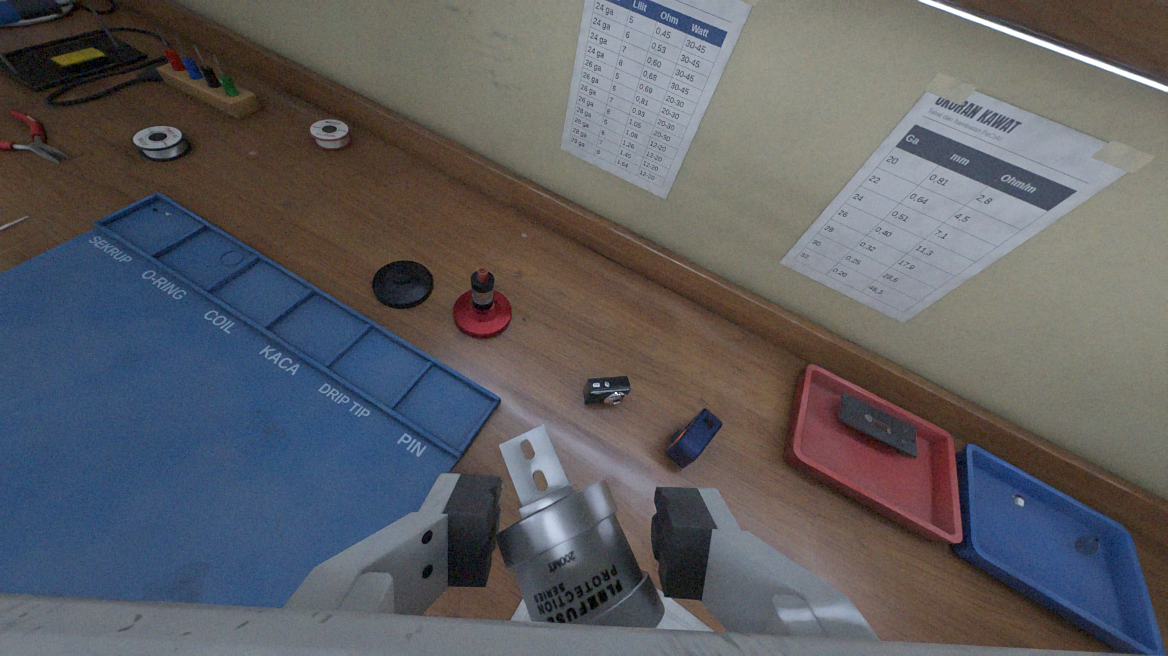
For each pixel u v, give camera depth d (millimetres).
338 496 358
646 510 399
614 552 87
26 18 557
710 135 421
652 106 428
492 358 463
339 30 558
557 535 85
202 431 368
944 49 301
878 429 464
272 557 326
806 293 493
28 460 334
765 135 397
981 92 308
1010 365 436
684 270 534
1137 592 413
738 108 392
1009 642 388
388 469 377
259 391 396
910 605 392
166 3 668
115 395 372
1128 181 303
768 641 53
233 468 356
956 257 390
